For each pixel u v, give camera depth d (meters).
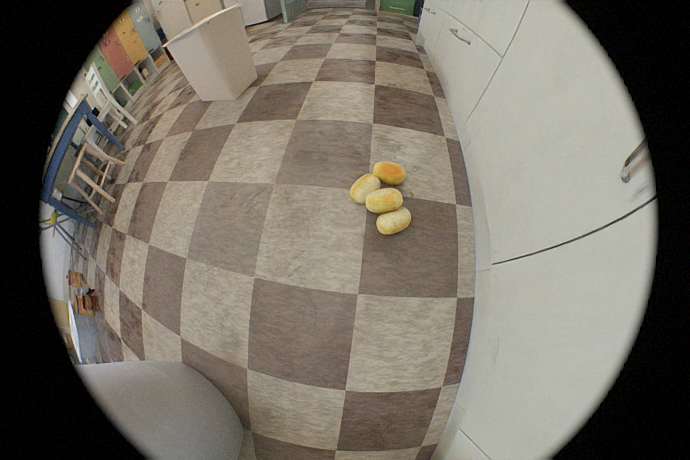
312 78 0.802
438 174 0.629
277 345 0.461
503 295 0.313
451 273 0.527
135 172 0.659
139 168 0.666
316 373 0.438
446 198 0.601
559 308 0.153
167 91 0.949
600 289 0.079
